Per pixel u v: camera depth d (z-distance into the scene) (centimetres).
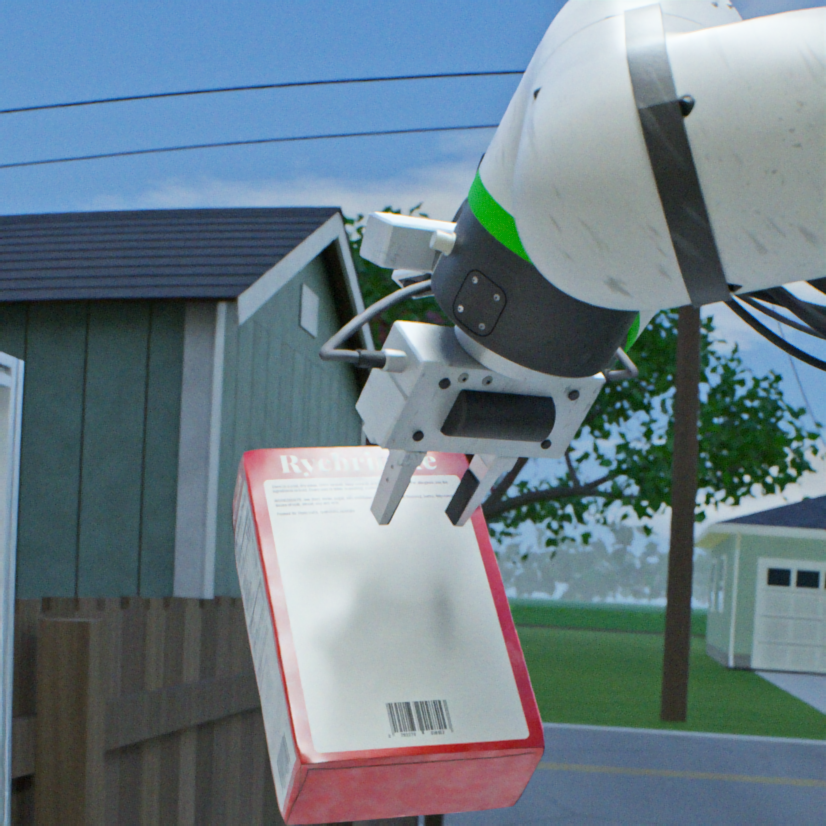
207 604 365.4
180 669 347.1
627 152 51.7
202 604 363.3
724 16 60.7
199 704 351.0
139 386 450.6
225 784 394.3
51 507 459.6
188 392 447.4
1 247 519.1
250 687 397.8
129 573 458.7
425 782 83.6
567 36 58.8
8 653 188.9
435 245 71.6
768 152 50.4
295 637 82.8
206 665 368.5
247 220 542.7
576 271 54.7
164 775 340.5
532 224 54.3
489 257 69.3
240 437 486.3
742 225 52.2
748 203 51.5
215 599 377.2
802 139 49.9
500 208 67.7
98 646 254.1
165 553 456.2
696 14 58.2
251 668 413.1
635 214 52.5
